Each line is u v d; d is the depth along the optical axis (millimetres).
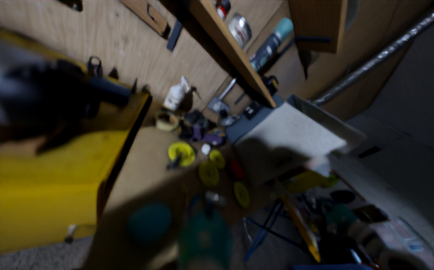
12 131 142
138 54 375
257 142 589
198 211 180
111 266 141
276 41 352
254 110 631
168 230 209
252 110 641
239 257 1032
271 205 2167
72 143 199
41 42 291
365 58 694
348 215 259
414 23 523
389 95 1112
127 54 367
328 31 341
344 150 3414
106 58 359
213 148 545
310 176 2780
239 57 301
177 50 398
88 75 327
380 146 1821
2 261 387
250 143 624
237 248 1082
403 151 1487
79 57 338
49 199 165
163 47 380
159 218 172
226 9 271
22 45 221
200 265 91
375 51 669
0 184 127
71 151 191
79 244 531
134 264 155
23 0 234
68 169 174
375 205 2668
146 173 253
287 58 543
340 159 3457
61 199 175
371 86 1012
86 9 273
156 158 297
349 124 2141
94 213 279
